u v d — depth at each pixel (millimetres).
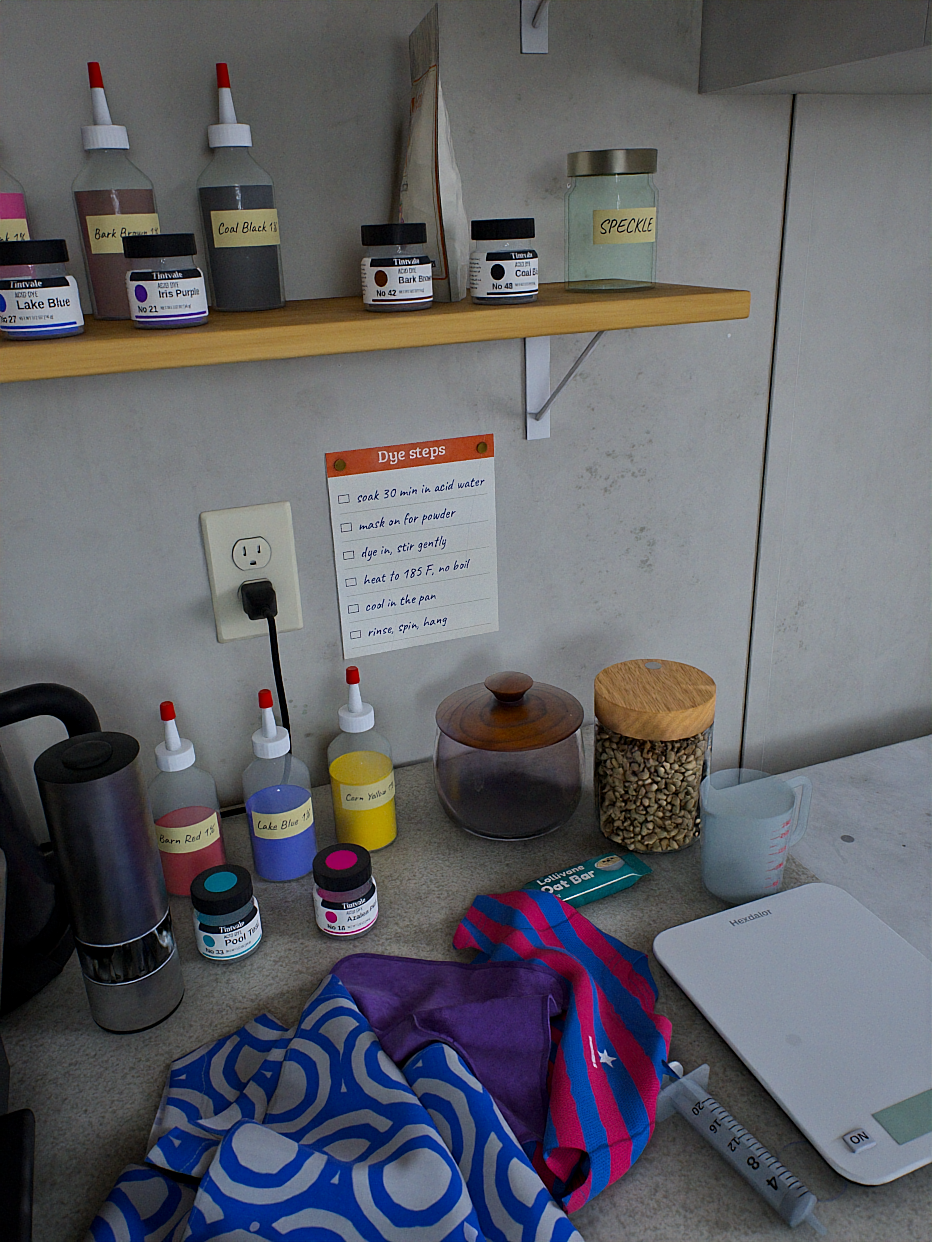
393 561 925
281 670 925
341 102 775
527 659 1019
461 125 813
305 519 882
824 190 952
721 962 688
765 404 1014
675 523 1025
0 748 711
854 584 1144
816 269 980
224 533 856
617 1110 579
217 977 722
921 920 822
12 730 854
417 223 660
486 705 862
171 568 855
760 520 1061
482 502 937
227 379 817
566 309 679
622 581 1027
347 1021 637
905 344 1050
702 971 680
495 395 905
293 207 789
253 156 766
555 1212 521
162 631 871
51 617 833
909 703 1247
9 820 700
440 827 887
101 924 637
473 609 974
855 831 940
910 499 1129
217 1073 635
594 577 1013
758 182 925
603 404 948
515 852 848
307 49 753
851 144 945
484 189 837
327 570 906
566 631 1024
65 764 615
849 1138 553
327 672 943
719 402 993
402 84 786
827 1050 613
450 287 728
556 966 688
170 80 729
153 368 598
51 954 720
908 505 1131
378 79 778
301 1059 625
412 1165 535
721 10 826
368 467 885
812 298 990
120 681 873
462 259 743
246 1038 656
